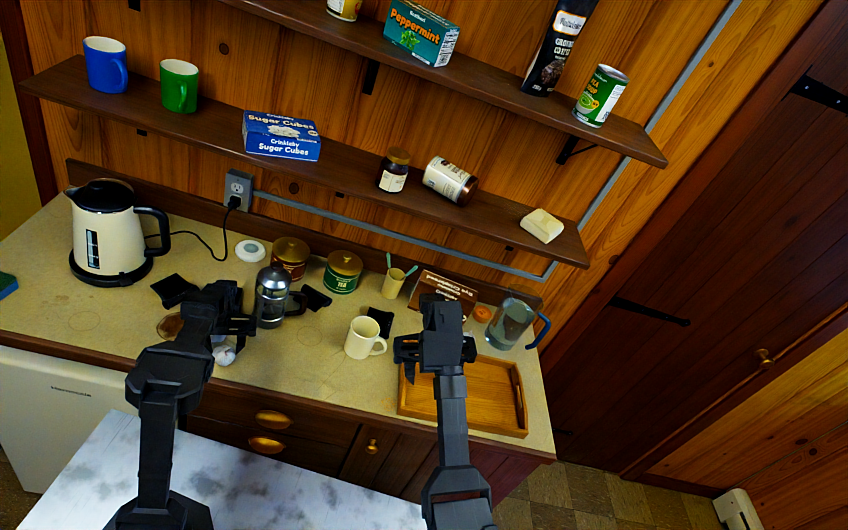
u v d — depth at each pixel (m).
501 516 2.060
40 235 1.211
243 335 1.067
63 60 1.158
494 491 1.444
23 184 1.631
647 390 1.960
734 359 1.815
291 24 0.892
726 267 1.517
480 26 1.076
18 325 1.027
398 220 1.436
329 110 1.218
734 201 1.357
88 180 1.356
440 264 1.550
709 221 1.405
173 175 1.360
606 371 1.887
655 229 1.406
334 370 1.223
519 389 1.343
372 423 1.174
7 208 1.694
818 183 1.311
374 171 1.220
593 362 1.853
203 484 0.982
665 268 1.529
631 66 1.122
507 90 1.024
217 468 1.013
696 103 1.178
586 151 1.268
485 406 1.296
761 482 2.344
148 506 0.753
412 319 1.453
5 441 1.306
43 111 1.246
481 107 1.199
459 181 1.184
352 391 1.196
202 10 1.076
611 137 1.038
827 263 1.493
